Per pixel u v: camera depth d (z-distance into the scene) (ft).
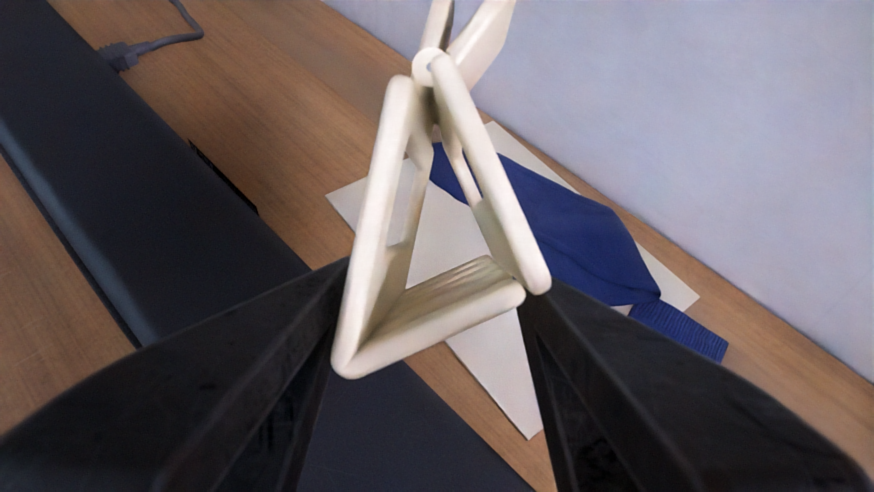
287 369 0.273
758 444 0.189
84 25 1.481
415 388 0.703
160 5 1.579
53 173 0.870
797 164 0.903
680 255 1.150
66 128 0.939
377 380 0.701
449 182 1.193
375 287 0.351
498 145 1.300
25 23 1.130
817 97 0.826
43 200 0.850
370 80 1.436
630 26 0.994
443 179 1.198
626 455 0.222
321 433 0.651
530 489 0.644
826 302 0.994
